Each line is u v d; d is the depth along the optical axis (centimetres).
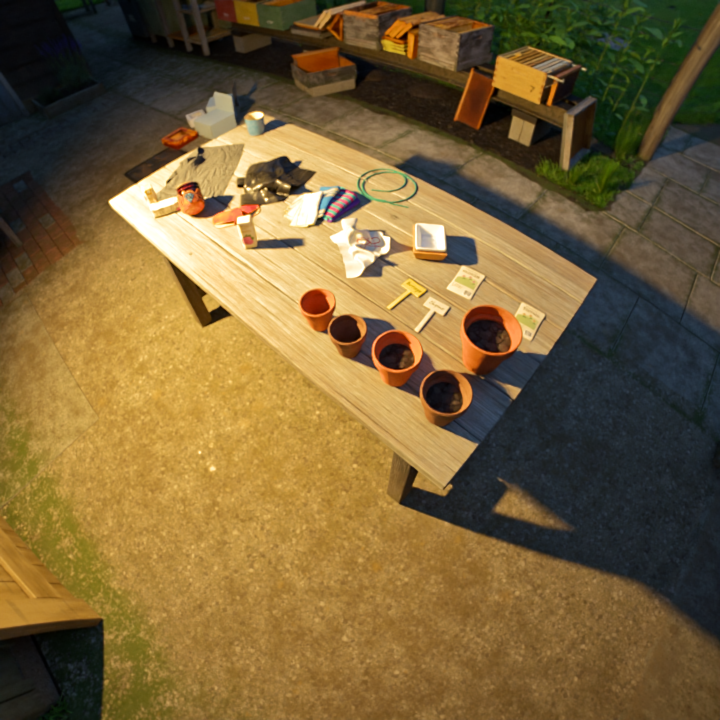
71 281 225.3
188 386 185.7
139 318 207.6
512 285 112.7
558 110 263.1
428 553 147.3
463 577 141.9
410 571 143.9
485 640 128.9
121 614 132.0
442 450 88.2
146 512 154.5
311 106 332.1
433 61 290.6
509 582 139.9
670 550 140.6
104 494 157.7
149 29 471.0
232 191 137.7
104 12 626.1
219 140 159.0
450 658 126.1
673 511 149.1
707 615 126.4
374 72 366.6
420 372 98.4
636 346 194.8
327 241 122.1
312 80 328.4
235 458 167.8
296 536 151.3
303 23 336.7
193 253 121.3
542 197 259.1
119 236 245.1
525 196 258.6
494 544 148.0
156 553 145.8
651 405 176.6
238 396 182.9
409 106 329.2
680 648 121.3
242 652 127.4
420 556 146.8
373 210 129.8
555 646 125.6
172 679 120.8
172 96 367.8
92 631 127.8
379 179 139.1
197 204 125.7
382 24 293.8
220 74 393.6
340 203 127.2
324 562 146.1
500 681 120.5
